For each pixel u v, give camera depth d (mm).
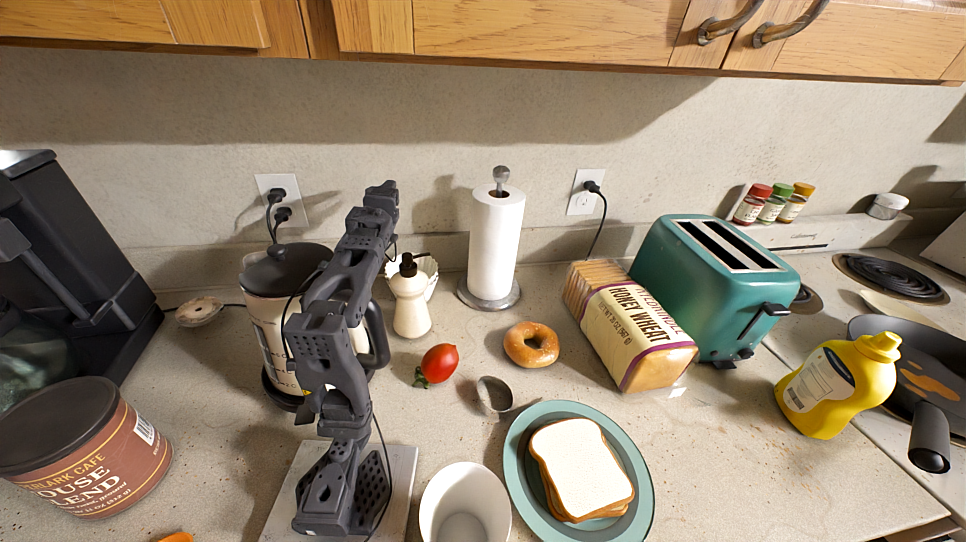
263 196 634
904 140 858
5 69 466
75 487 345
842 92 739
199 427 477
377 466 417
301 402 499
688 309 585
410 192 690
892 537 505
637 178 774
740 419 534
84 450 336
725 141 758
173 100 523
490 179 706
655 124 701
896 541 501
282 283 404
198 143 565
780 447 500
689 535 406
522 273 814
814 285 841
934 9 326
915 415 473
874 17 319
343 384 332
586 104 648
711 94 684
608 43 289
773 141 783
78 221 473
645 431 509
